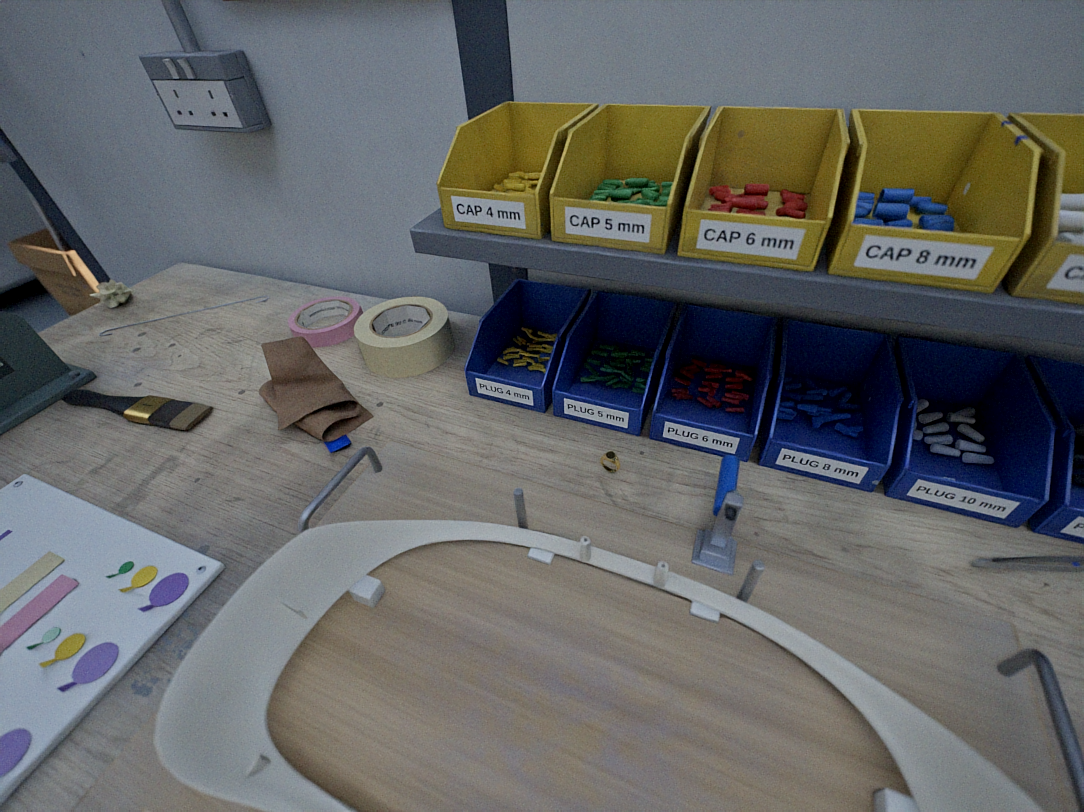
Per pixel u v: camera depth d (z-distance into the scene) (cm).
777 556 38.6
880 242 32.7
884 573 38.9
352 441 53.4
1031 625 35.4
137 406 57.9
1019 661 30.3
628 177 51.4
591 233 40.3
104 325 75.5
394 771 29.5
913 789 26.1
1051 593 37.0
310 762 30.1
